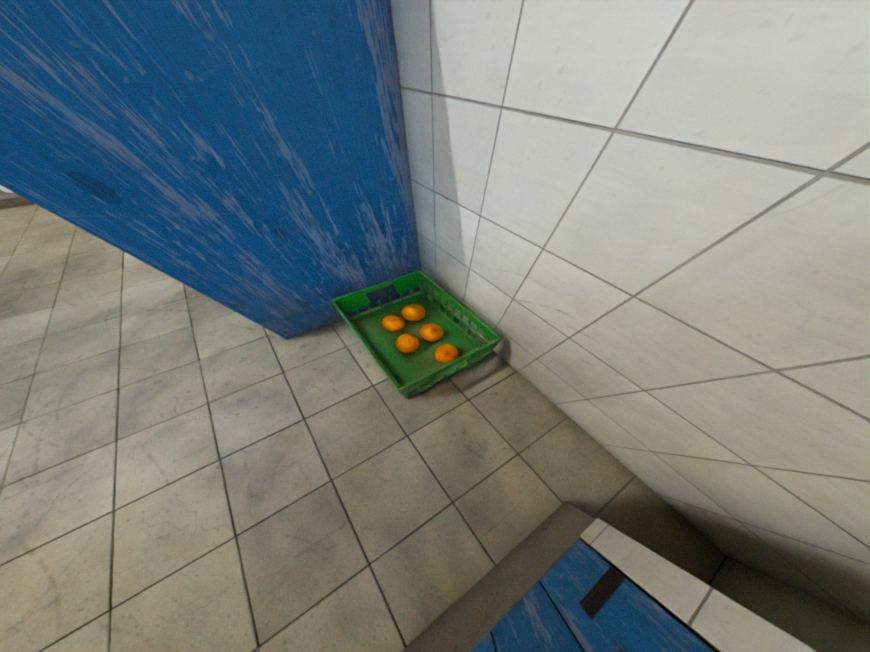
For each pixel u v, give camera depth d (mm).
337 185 413
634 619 225
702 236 190
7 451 512
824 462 220
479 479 495
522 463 515
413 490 480
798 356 189
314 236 472
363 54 297
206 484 481
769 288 178
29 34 194
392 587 395
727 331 216
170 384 616
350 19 269
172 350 682
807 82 122
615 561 289
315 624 368
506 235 362
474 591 382
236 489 476
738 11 125
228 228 385
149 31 218
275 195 379
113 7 202
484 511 461
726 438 283
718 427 283
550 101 213
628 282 260
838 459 210
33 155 242
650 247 223
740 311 200
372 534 436
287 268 503
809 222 147
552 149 237
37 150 240
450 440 542
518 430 559
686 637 195
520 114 240
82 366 644
